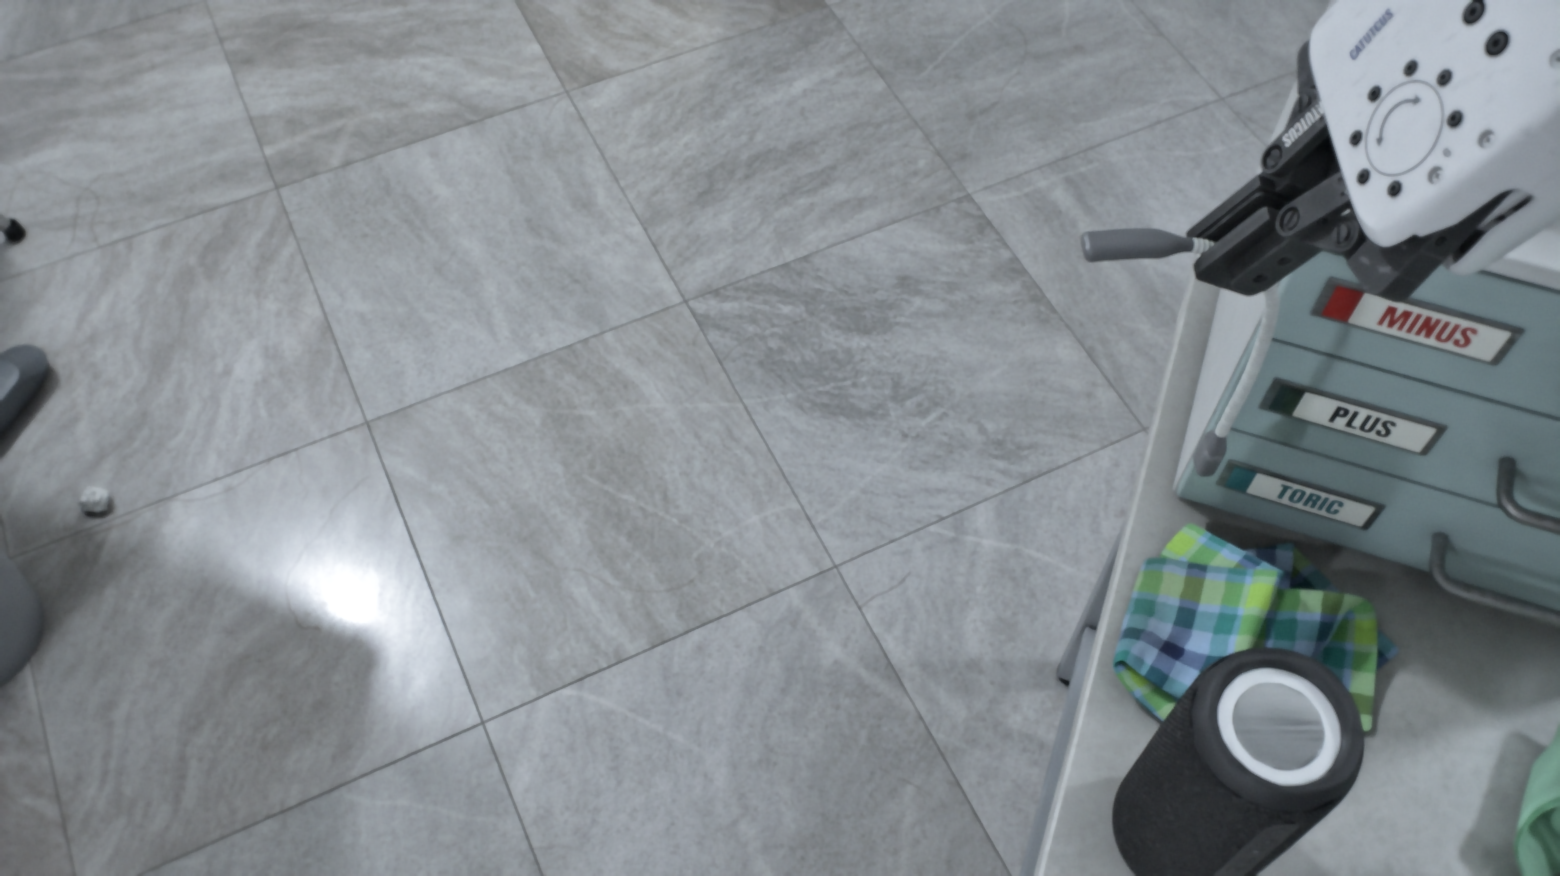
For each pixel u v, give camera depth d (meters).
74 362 1.787
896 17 2.158
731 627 1.593
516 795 1.484
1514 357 0.611
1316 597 0.742
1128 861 0.680
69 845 1.450
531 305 1.844
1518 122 0.383
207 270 1.872
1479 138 0.393
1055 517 1.675
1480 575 0.755
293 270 1.873
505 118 2.032
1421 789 0.722
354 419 1.743
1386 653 0.763
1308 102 0.474
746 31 2.138
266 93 2.056
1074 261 1.894
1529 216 0.409
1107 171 1.985
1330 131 0.450
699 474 1.704
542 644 1.579
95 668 1.558
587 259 1.888
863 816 1.475
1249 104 2.062
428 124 2.024
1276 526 0.807
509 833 1.462
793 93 2.065
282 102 2.046
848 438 1.734
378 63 2.093
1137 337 1.824
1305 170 0.479
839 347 1.811
